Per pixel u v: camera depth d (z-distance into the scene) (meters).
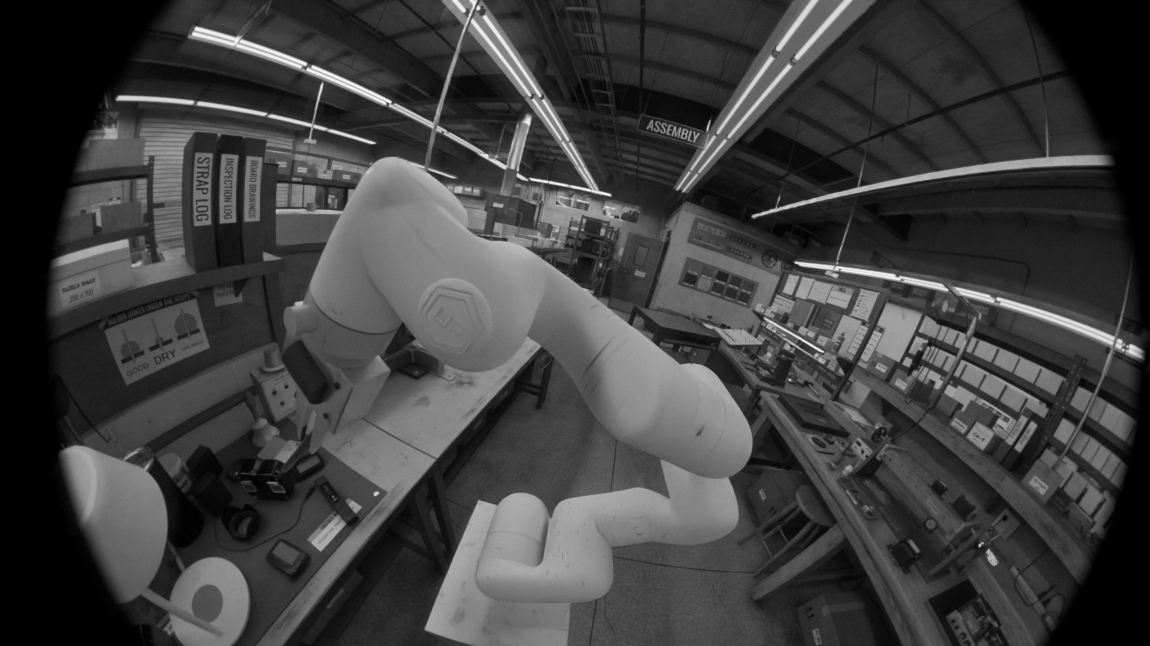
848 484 0.796
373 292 0.124
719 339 2.089
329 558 0.266
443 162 7.304
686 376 0.192
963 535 0.300
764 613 0.869
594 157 4.903
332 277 0.109
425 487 1.015
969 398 1.296
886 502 0.681
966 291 1.105
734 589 1.023
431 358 0.886
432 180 0.132
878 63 0.735
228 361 0.388
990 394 0.594
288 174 1.264
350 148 4.028
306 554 0.238
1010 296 0.669
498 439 1.775
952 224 1.623
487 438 1.750
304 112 2.415
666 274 5.053
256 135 1.878
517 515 0.335
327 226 0.744
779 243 4.430
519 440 1.829
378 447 0.541
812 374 4.237
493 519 0.339
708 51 1.545
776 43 0.733
